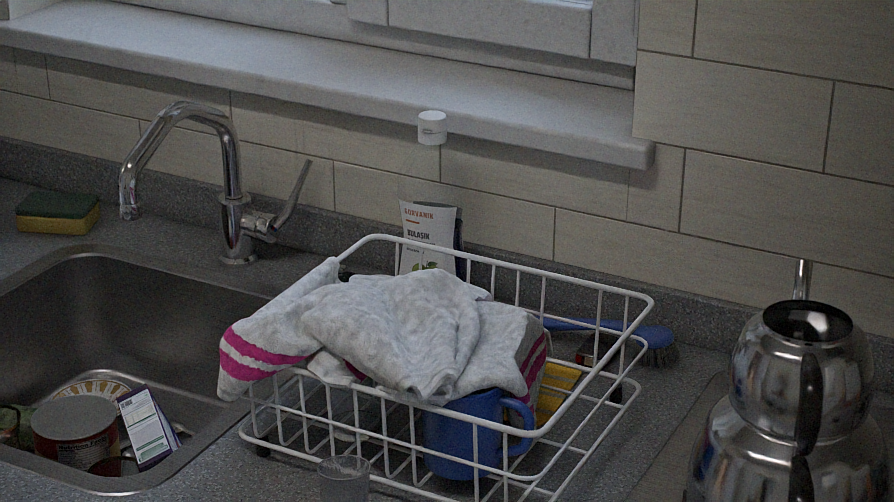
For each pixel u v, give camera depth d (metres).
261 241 1.950
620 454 1.507
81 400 1.717
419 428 1.549
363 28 1.932
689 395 1.609
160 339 1.915
